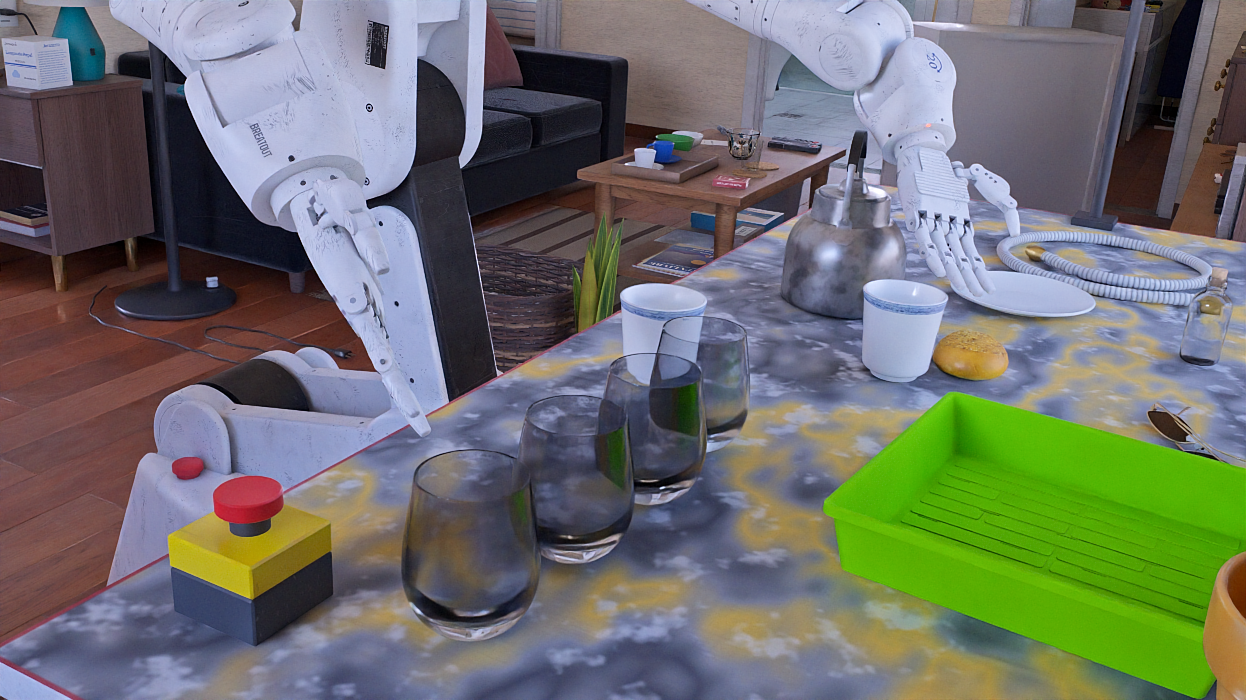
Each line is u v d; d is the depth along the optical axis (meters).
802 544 0.827
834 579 0.785
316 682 0.654
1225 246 1.704
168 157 3.175
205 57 0.822
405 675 0.664
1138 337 1.295
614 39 6.012
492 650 0.690
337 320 3.261
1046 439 0.934
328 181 0.713
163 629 0.692
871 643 0.718
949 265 1.186
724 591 0.764
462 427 0.980
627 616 0.731
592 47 6.085
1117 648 0.697
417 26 1.375
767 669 0.687
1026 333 1.287
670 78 5.925
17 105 3.137
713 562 0.798
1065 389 1.135
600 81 4.762
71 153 3.245
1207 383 1.172
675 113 5.968
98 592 0.725
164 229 3.245
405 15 1.289
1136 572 0.810
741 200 3.077
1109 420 1.069
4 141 3.208
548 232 4.232
